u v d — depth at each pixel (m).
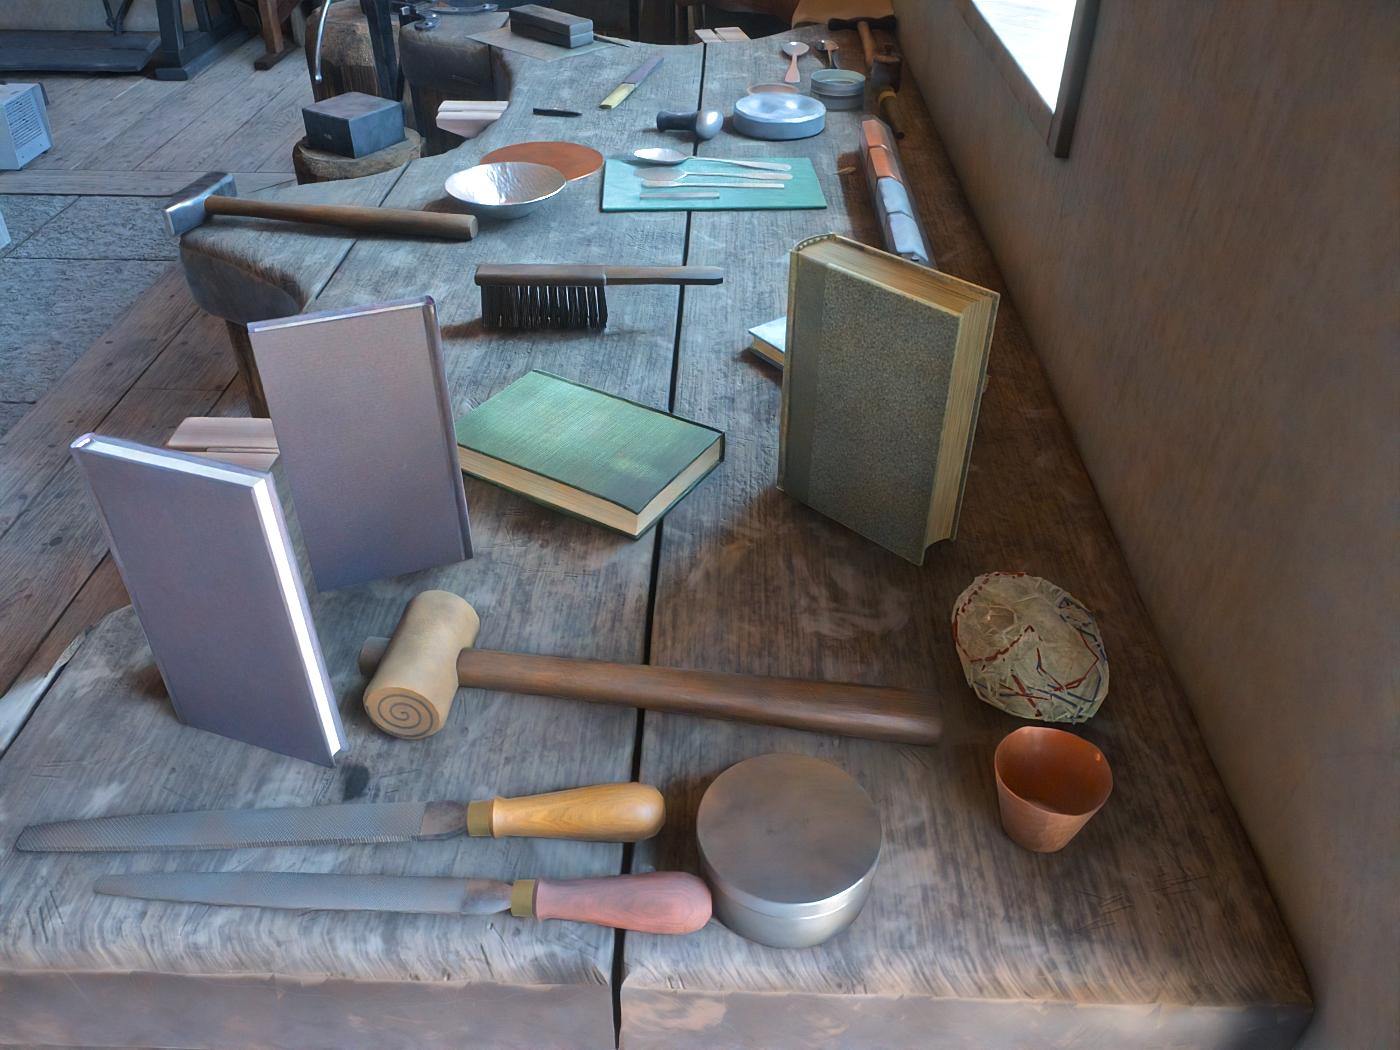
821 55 1.882
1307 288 0.568
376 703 0.642
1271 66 0.611
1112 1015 0.548
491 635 0.736
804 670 0.712
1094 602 0.765
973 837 0.609
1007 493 0.868
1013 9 1.295
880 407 0.756
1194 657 0.694
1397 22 0.496
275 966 0.560
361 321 0.669
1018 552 0.809
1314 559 0.556
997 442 0.927
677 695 0.657
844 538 0.822
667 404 0.974
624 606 0.760
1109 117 0.871
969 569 0.793
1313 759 0.553
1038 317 1.057
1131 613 0.756
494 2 2.765
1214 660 0.666
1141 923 0.568
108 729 0.669
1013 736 0.606
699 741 0.664
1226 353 0.659
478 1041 0.584
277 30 4.702
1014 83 1.119
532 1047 0.584
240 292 1.243
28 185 3.585
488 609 0.757
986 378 0.980
